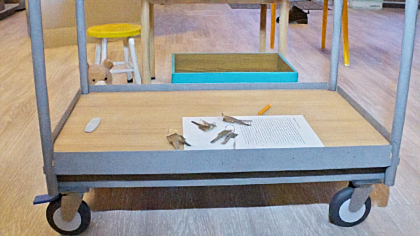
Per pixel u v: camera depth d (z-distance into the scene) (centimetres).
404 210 118.1
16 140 158.2
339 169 105.2
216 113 124.4
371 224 112.4
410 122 178.3
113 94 138.9
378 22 416.2
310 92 142.6
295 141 107.4
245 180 104.3
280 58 178.3
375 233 108.7
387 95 210.4
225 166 99.5
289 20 389.8
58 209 103.3
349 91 215.0
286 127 115.4
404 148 155.1
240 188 129.7
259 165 100.0
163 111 125.5
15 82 224.7
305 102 133.7
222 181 104.0
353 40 330.7
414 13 91.6
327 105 131.5
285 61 170.5
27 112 184.6
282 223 113.4
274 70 185.0
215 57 181.6
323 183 132.4
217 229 111.0
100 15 308.2
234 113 124.6
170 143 106.0
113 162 97.4
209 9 466.2
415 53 297.2
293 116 122.7
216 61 182.2
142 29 178.3
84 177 101.3
